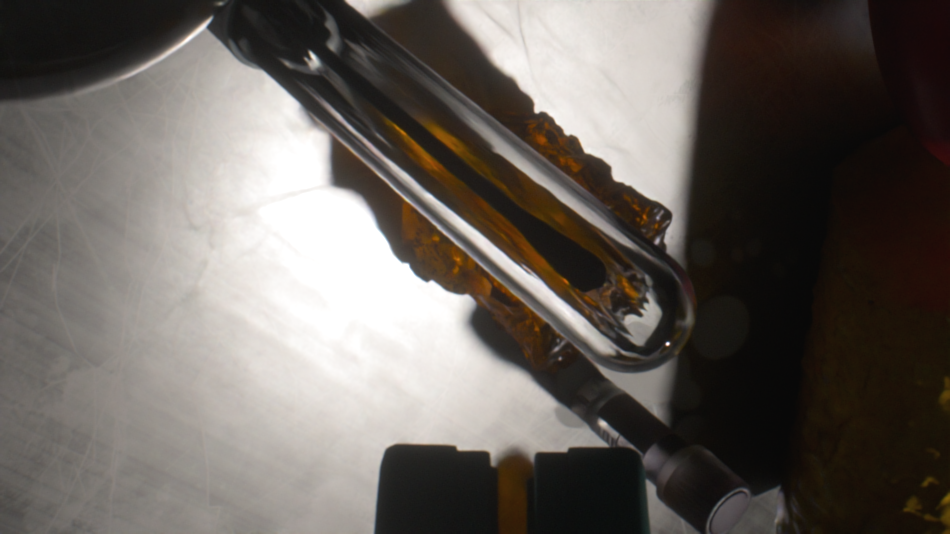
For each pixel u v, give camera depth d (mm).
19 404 248
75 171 239
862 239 374
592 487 144
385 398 317
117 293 255
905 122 347
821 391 401
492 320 332
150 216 254
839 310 383
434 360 324
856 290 374
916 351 366
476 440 346
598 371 368
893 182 395
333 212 285
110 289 253
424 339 319
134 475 274
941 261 369
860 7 383
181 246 261
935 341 362
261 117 263
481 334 331
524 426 357
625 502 143
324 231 285
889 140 413
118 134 242
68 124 234
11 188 231
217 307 273
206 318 272
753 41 357
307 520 315
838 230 382
